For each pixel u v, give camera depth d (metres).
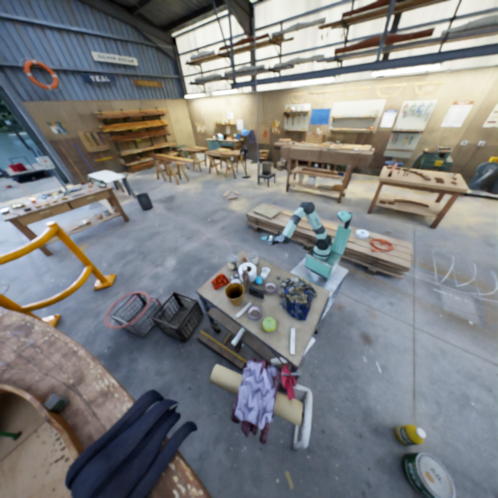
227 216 3.962
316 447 1.255
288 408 1.055
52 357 0.965
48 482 0.927
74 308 2.260
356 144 5.376
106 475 0.607
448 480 1.013
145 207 4.373
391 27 3.916
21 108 4.891
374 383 1.521
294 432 1.309
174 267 2.760
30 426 1.099
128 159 7.297
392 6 3.213
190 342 1.862
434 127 4.291
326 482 1.138
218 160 8.175
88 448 0.662
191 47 7.089
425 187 3.007
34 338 1.049
